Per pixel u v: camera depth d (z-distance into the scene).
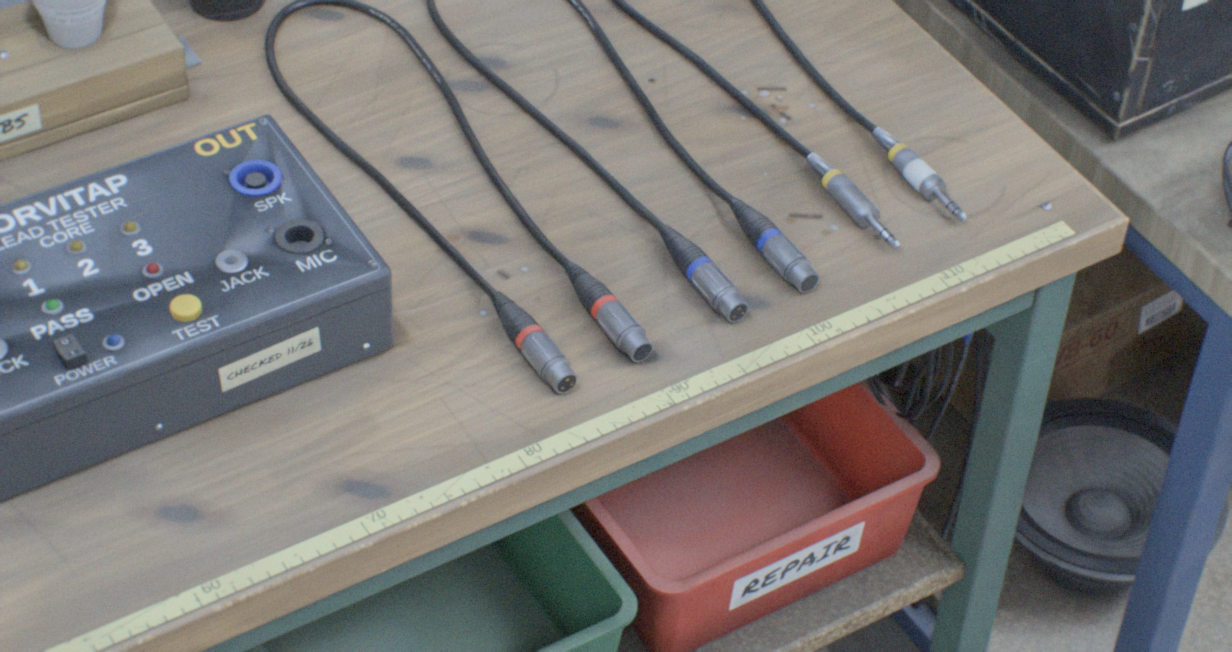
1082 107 1.735
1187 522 1.780
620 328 1.481
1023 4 1.749
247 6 1.692
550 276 1.534
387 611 1.779
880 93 1.674
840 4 1.740
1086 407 2.235
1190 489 1.762
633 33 1.707
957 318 1.560
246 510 1.390
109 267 1.427
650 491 1.871
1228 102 1.763
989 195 1.606
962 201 1.601
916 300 1.533
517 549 1.800
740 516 1.858
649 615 1.731
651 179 1.602
